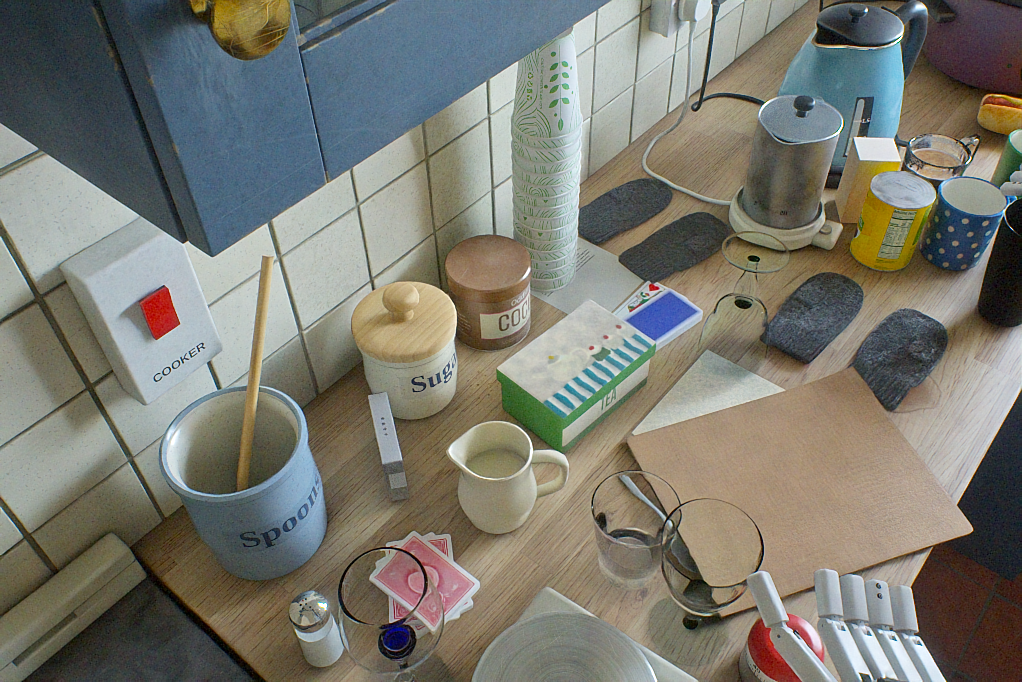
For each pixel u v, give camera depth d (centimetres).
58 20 35.1
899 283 111.6
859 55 115.1
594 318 98.7
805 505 88.7
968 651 171.9
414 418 97.5
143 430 81.8
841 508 88.4
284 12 32.8
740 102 141.0
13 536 75.7
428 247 104.1
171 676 79.2
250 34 32.1
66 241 66.8
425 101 46.3
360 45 40.9
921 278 112.1
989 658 170.9
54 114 41.6
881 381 99.2
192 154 36.3
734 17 141.4
